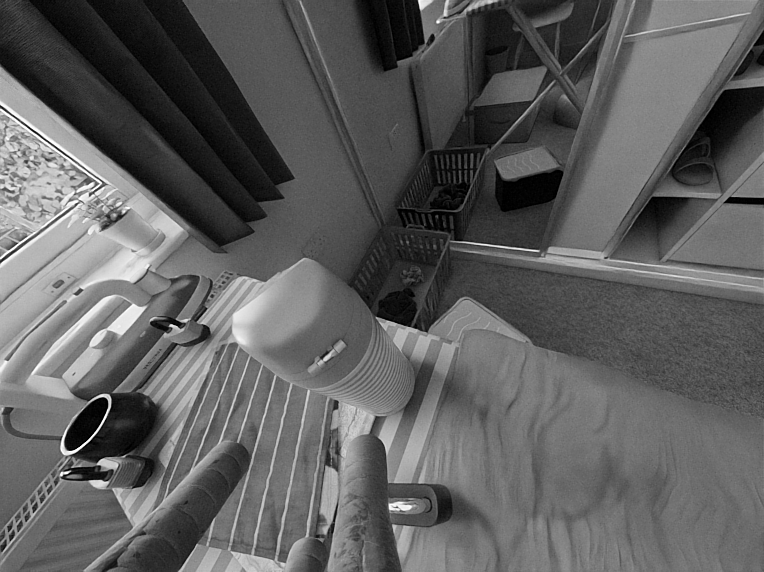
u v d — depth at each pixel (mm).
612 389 201
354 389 159
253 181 689
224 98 597
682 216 923
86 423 313
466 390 243
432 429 235
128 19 423
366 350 146
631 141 707
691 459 170
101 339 380
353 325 132
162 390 367
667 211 1035
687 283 938
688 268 960
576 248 1092
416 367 273
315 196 1027
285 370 121
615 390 200
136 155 468
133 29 435
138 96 454
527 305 1156
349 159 1158
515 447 206
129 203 689
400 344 294
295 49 815
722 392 795
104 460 273
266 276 906
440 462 217
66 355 496
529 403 216
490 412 226
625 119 674
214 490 66
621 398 196
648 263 1018
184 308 447
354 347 134
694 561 148
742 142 709
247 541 222
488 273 1315
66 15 363
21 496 499
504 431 214
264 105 768
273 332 107
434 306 1237
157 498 272
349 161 1161
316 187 1022
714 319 910
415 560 187
